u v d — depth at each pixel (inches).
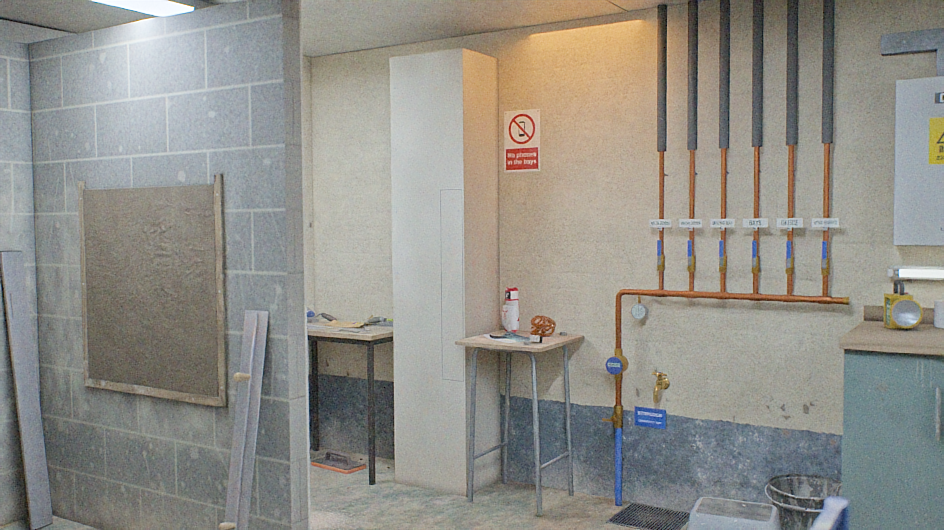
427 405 163.11
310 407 193.67
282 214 118.42
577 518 147.51
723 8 139.50
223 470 127.16
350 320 189.15
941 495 108.99
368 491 163.05
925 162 124.13
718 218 145.13
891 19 129.86
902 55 129.30
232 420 125.64
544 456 164.97
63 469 148.74
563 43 158.83
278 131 118.10
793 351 139.66
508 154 165.91
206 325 127.02
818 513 126.37
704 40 144.99
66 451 148.02
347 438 191.20
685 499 150.47
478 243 161.28
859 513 114.24
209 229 125.73
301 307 121.07
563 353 157.63
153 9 132.61
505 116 165.87
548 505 154.31
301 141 120.40
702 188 146.33
